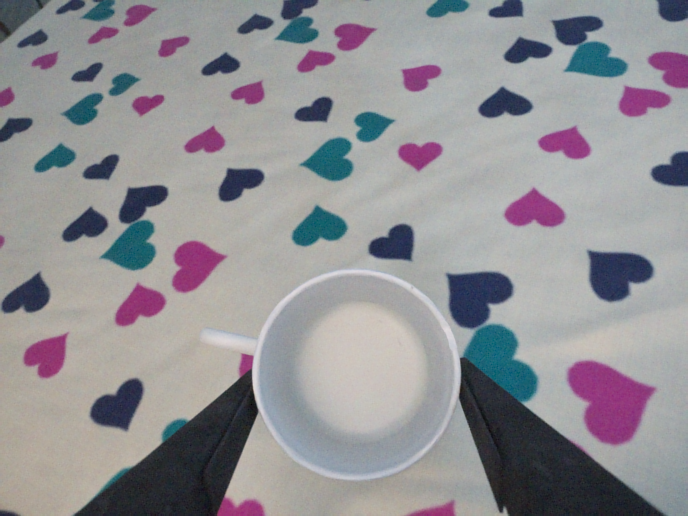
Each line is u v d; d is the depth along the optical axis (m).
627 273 0.296
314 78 0.453
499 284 0.308
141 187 0.415
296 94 0.445
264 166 0.402
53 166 0.452
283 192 0.383
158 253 0.372
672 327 0.275
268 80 0.463
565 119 0.371
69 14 0.609
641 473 0.240
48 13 0.620
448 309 0.305
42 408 0.319
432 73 0.427
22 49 0.582
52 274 0.380
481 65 0.421
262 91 0.456
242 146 0.420
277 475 0.270
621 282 0.294
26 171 0.455
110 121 0.474
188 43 0.524
